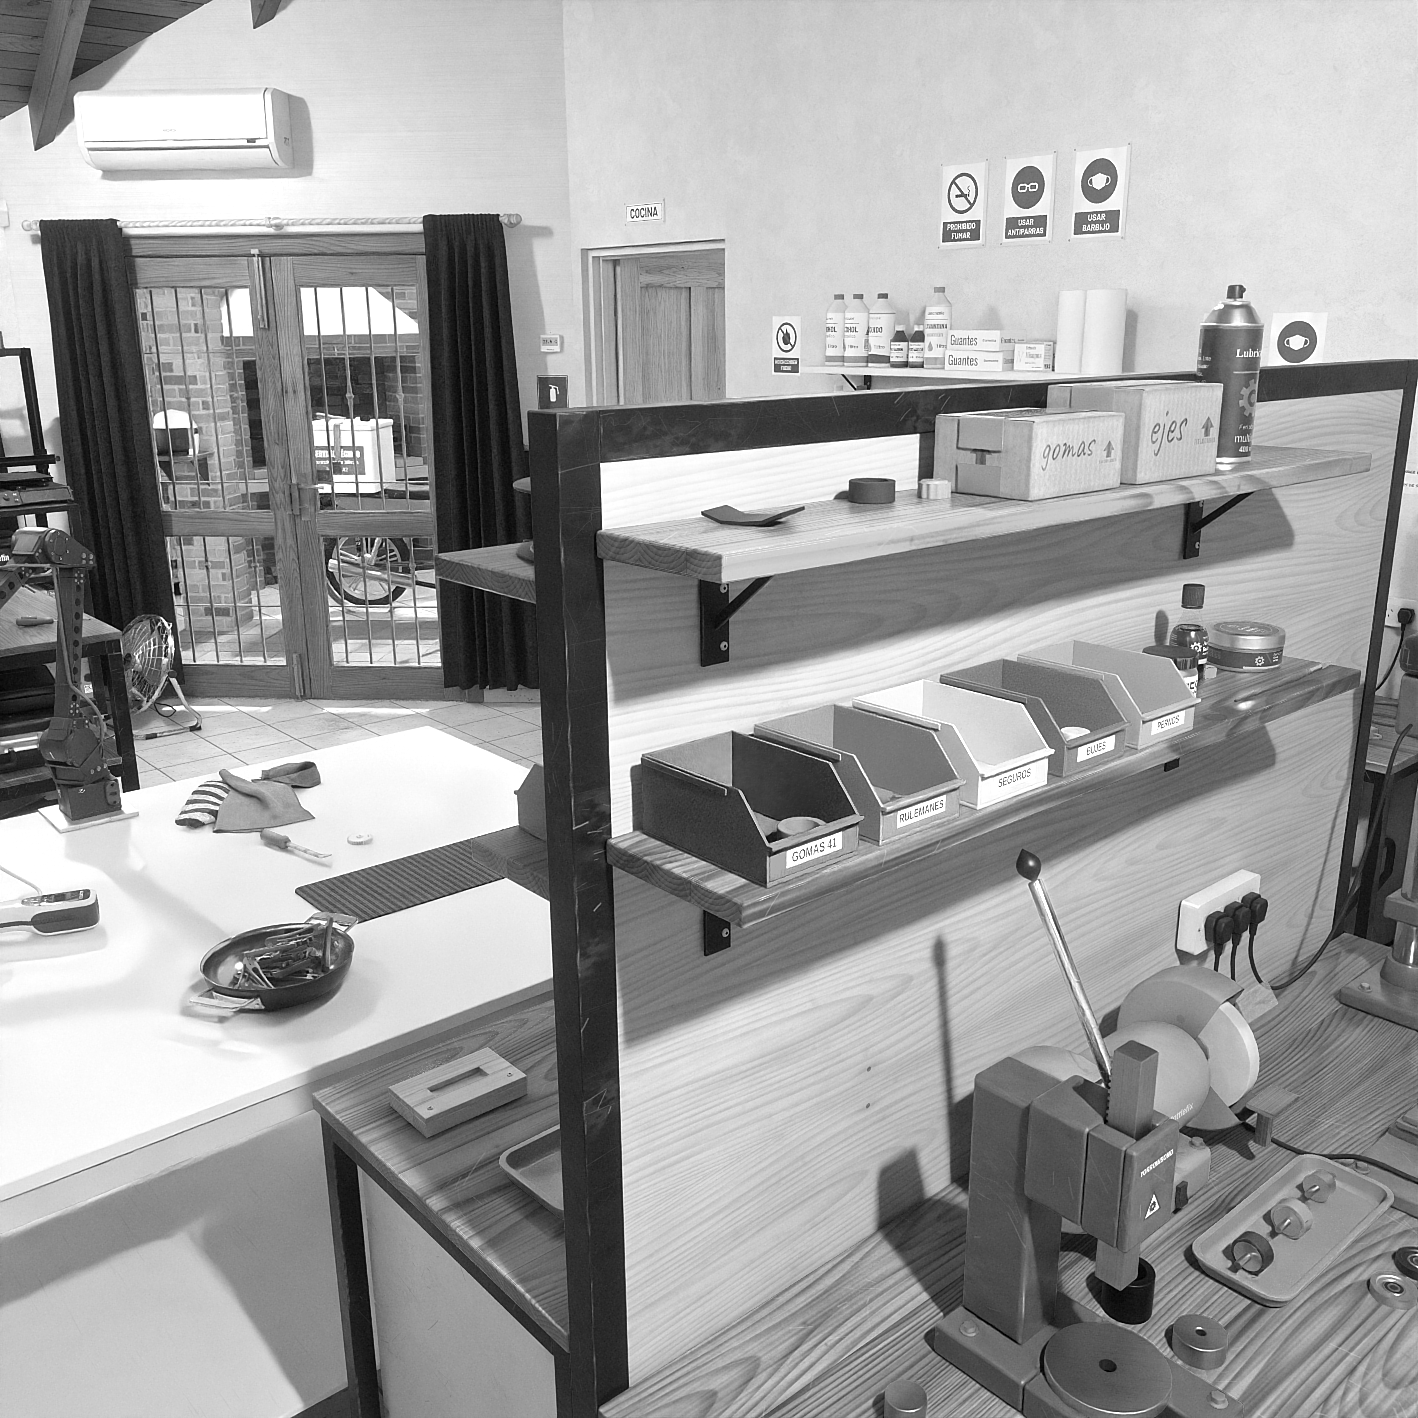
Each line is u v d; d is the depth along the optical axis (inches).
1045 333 162.52
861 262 182.11
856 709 47.92
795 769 43.48
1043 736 49.28
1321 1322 52.82
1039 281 161.78
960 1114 61.21
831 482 47.29
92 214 234.02
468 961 82.64
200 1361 81.22
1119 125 150.24
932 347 167.85
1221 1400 46.98
